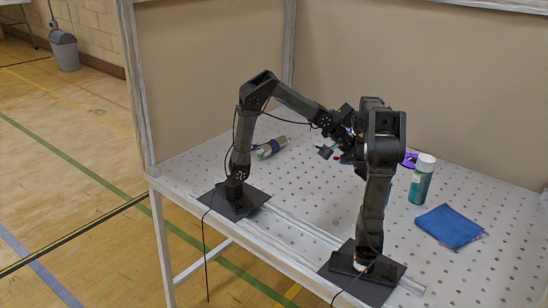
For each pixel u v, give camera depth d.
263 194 1.379
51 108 4.081
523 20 1.327
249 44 1.781
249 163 1.272
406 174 1.585
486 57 1.439
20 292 2.073
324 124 1.260
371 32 1.692
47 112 3.994
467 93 1.529
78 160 3.217
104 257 2.301
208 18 1.545
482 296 1.065
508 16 1.350
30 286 2.108
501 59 1.411
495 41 1.402
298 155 1.691
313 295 2.107
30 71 5.042
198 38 1.540
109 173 3.065
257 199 1.353
